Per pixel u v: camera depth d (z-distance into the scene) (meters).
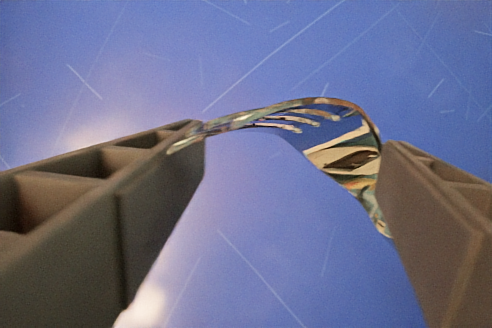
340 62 0.395
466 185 0.056
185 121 0.084
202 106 0.382
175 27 0.395
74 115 0.376
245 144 0.378
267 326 0.351
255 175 0.373
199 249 0.360
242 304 0.354
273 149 0.378
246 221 0.366
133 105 0.380
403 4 0.410
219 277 0.357
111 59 0.387
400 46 0.401
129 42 0.390
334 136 0.088
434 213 0.052
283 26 0.399
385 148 0.082
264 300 0.355
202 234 0.363
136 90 0.382
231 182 0.371
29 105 0.376
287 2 0.404
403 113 0.389
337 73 0.393
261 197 0.370
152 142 0.071
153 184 0.054
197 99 0.383
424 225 0.055
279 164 0.376
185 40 0.393
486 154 0.386
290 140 0.092
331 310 0.356
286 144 0.379
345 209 0.371
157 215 0.057
